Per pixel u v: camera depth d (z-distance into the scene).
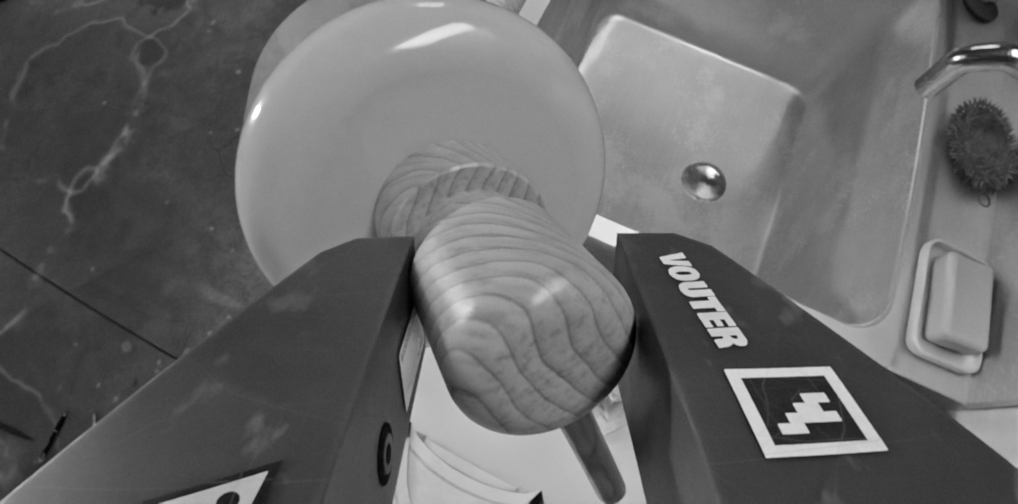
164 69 1.445
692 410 0.057
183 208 1.320
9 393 1.160
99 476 0.050
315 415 0.058
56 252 1.273
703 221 0.824
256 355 0.068
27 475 1.106
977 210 0.504
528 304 0.067
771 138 0.874
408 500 0.407
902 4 0.667
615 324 0.073
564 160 0.122
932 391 0.450
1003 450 0.394
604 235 0.483
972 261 0.449
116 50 1.463
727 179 0.848
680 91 0.895
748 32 0.850
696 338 0.068
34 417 1.148
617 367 0.077
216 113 1.406
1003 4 0.597
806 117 0.875
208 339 0.071
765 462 0.051
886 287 0.486
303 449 0.054
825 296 0.587
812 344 0.067
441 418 0.433
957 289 0.440
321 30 0.102
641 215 0.824
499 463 0.424
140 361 1.201
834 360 0.064
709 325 0.070
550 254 0.073
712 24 0.869
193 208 1.321
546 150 0.119
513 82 0.109
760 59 0.887
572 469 0.424
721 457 0.052
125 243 1.287
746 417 0.056
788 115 0.889
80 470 0.051
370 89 0.100
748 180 0.848
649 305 0.075
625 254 0.088
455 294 0.074
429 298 0.080
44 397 1.163
